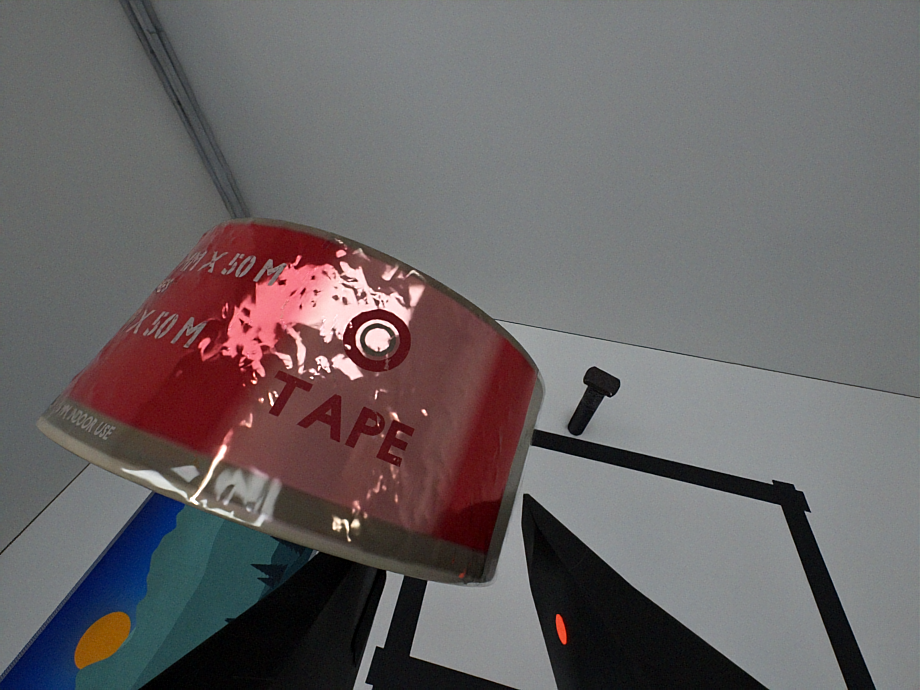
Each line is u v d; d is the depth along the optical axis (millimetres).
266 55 404
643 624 55
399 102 408
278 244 69
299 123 452
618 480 446
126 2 382
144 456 51
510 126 400
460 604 358
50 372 384
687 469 459
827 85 321
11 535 380
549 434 484
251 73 422
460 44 357
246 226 74
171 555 376
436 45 362
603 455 467
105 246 410
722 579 381
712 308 514
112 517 399
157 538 386
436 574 62
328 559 68
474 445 70
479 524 71
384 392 61
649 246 467
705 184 400
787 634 353
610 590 62
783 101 335
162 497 413
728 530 413
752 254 445
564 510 420
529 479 443
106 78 383
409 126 424
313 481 54
